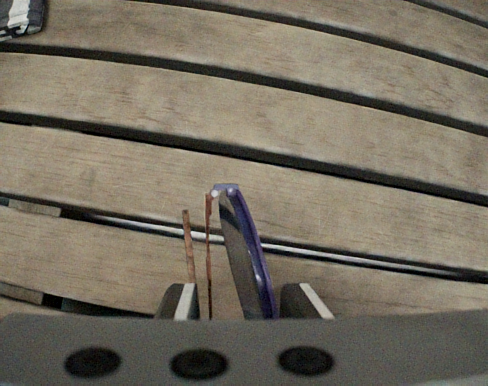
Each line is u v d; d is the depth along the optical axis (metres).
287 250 0.381
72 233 0.227
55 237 0.225
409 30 0.294
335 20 0.286
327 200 0.253
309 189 0.253
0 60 0.244
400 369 0.056
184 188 0.242
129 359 0.055
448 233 0.260
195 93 0.257
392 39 0.292
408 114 0.291
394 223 0.256
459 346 0.062
